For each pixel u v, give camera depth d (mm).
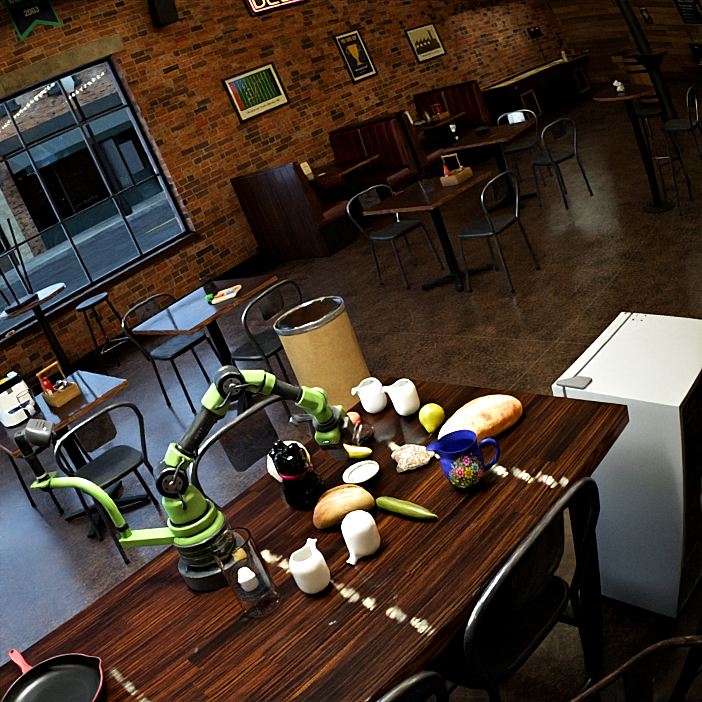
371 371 4644
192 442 1611
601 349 1968
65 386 4131
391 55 9561
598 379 1821
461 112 8706
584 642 1557
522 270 5077
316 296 6604
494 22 10862
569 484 1431
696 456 1640
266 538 1773
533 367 3763
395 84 9631
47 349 7404
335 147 9017
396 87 9645
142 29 7566
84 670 1549
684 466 1593
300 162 8859
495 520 1446
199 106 8046
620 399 1700
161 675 1451
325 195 9071
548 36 11854
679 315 3447
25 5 6800
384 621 1329
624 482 1819
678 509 1653
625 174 6123
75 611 3516
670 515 1692
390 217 8220
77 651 1645
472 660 1218
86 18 7206
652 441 1656
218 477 4220
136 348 7586
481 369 4016
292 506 1857
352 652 1290
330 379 4018
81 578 3796
